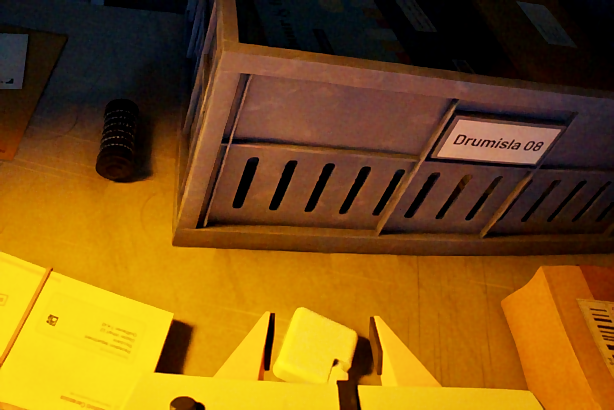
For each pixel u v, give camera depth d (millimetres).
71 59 787
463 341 591
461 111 539
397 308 607
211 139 510
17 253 547
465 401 126
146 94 770
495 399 127
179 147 670
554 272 588
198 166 529
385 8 788
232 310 561
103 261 567
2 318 469
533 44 734
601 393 492
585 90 544
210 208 574
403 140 558
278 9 716
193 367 505
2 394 427
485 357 581
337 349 522
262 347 197
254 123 519
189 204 562
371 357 554
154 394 125
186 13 886
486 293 649
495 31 742
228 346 530
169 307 546
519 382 567
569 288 574
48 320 478
